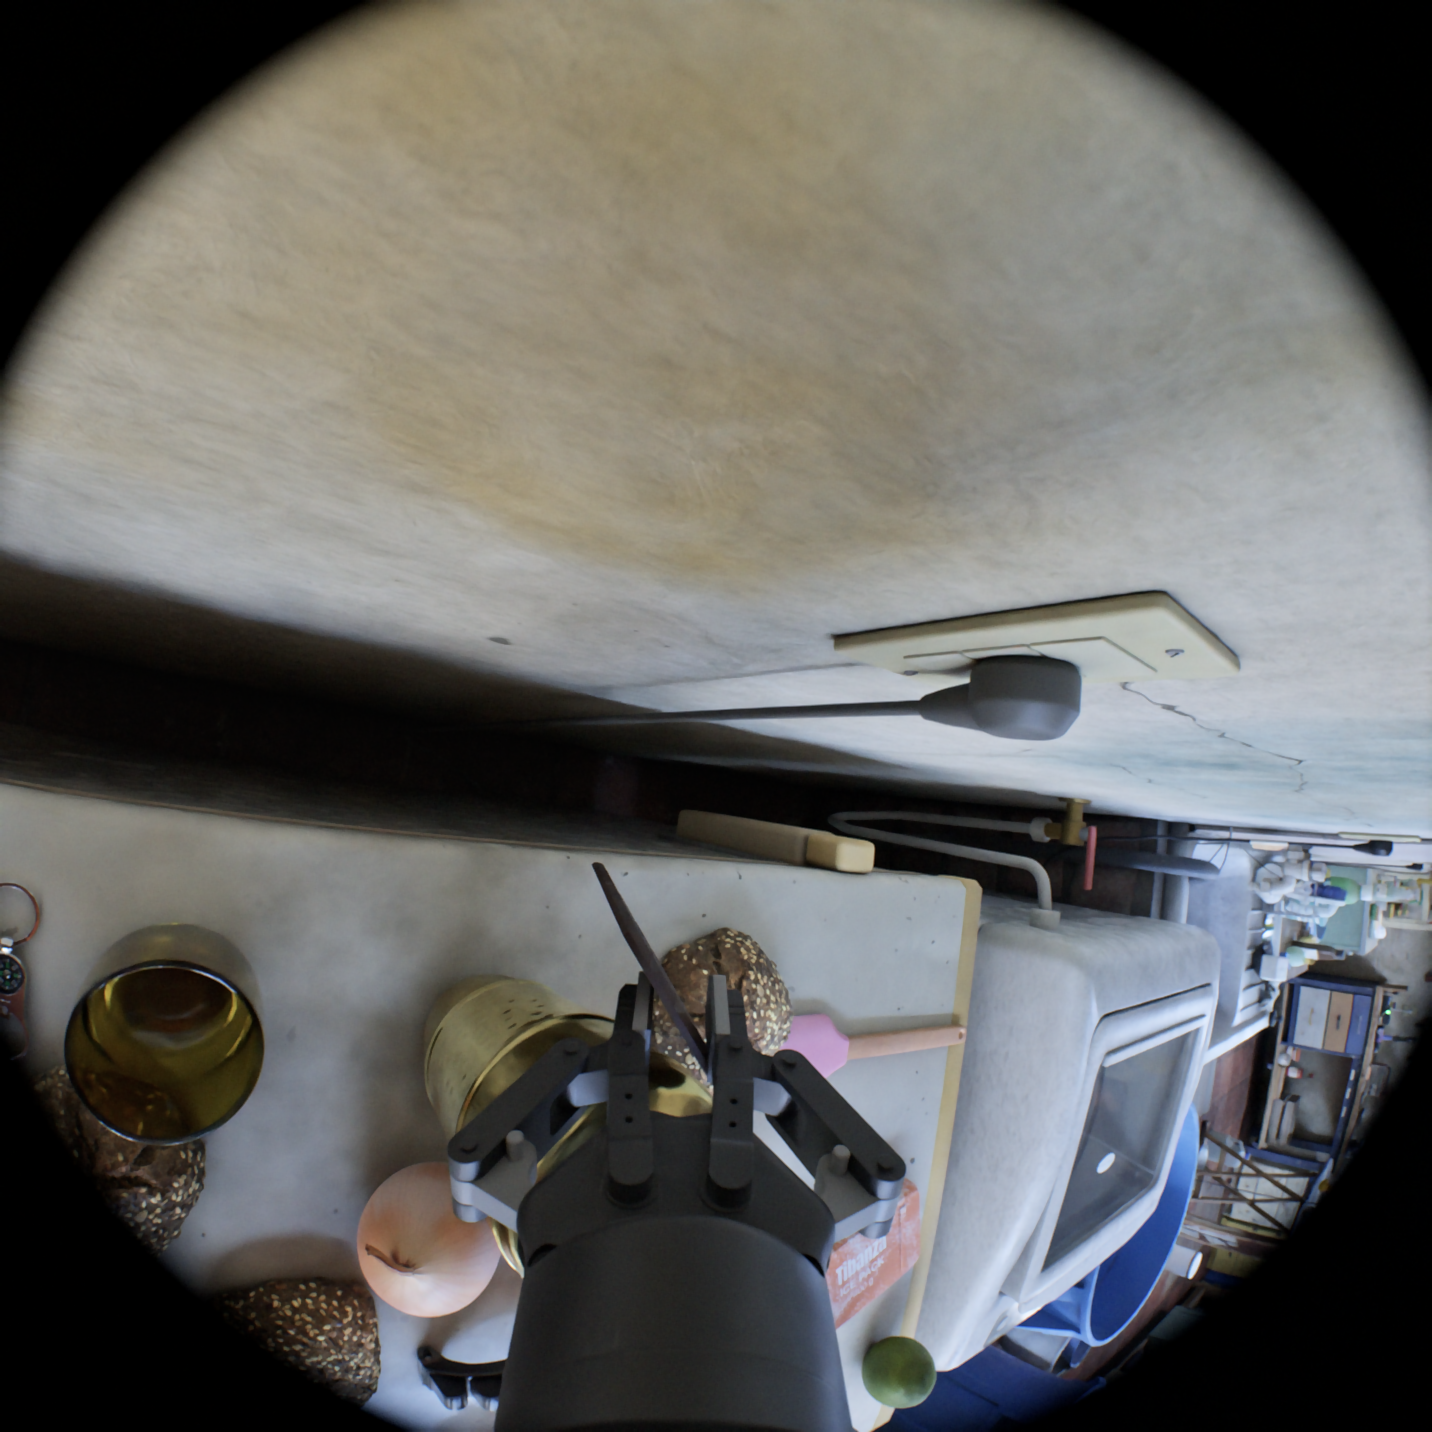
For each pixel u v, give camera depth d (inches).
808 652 11.51
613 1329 4.49
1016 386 3.94
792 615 9.46
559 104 2.51
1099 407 3.98
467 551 8.62
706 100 2.43
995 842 53.28
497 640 14.34
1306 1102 178.01
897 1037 23.68
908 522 6.05
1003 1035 28.96
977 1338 27.55
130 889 11.47
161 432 5.95
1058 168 2.46
